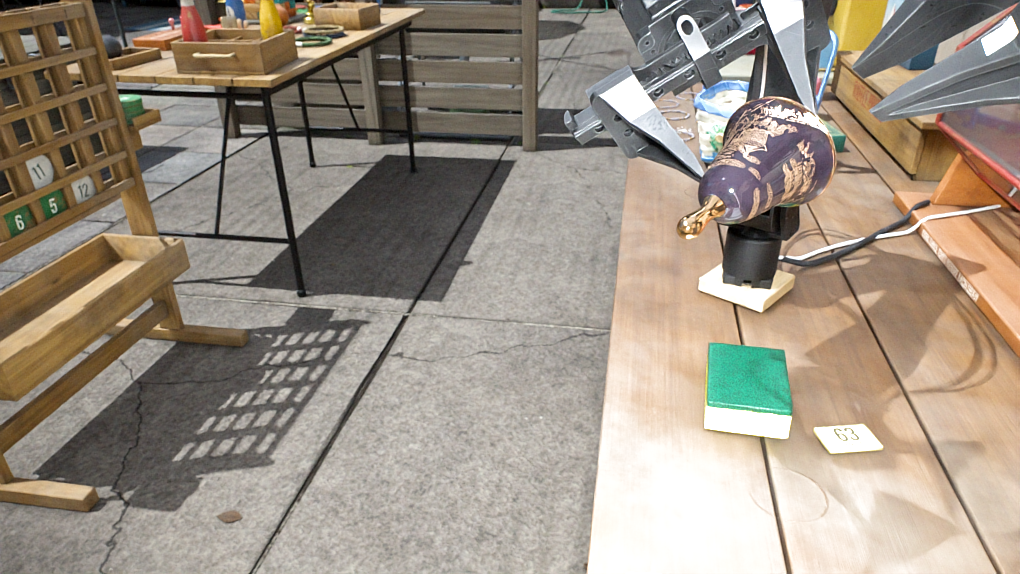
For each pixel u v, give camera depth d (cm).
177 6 945.6
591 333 214.7
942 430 61.8
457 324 220.5
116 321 172.5
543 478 160.7
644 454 59.5
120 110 181.4
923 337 74.8
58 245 276.8
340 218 297.5
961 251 88.7
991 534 51.8
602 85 41.2
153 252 198.3
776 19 37.1
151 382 196.1
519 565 139.8
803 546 50.9
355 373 198.3
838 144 128.9
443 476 161.7
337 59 244.5
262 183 336.5
